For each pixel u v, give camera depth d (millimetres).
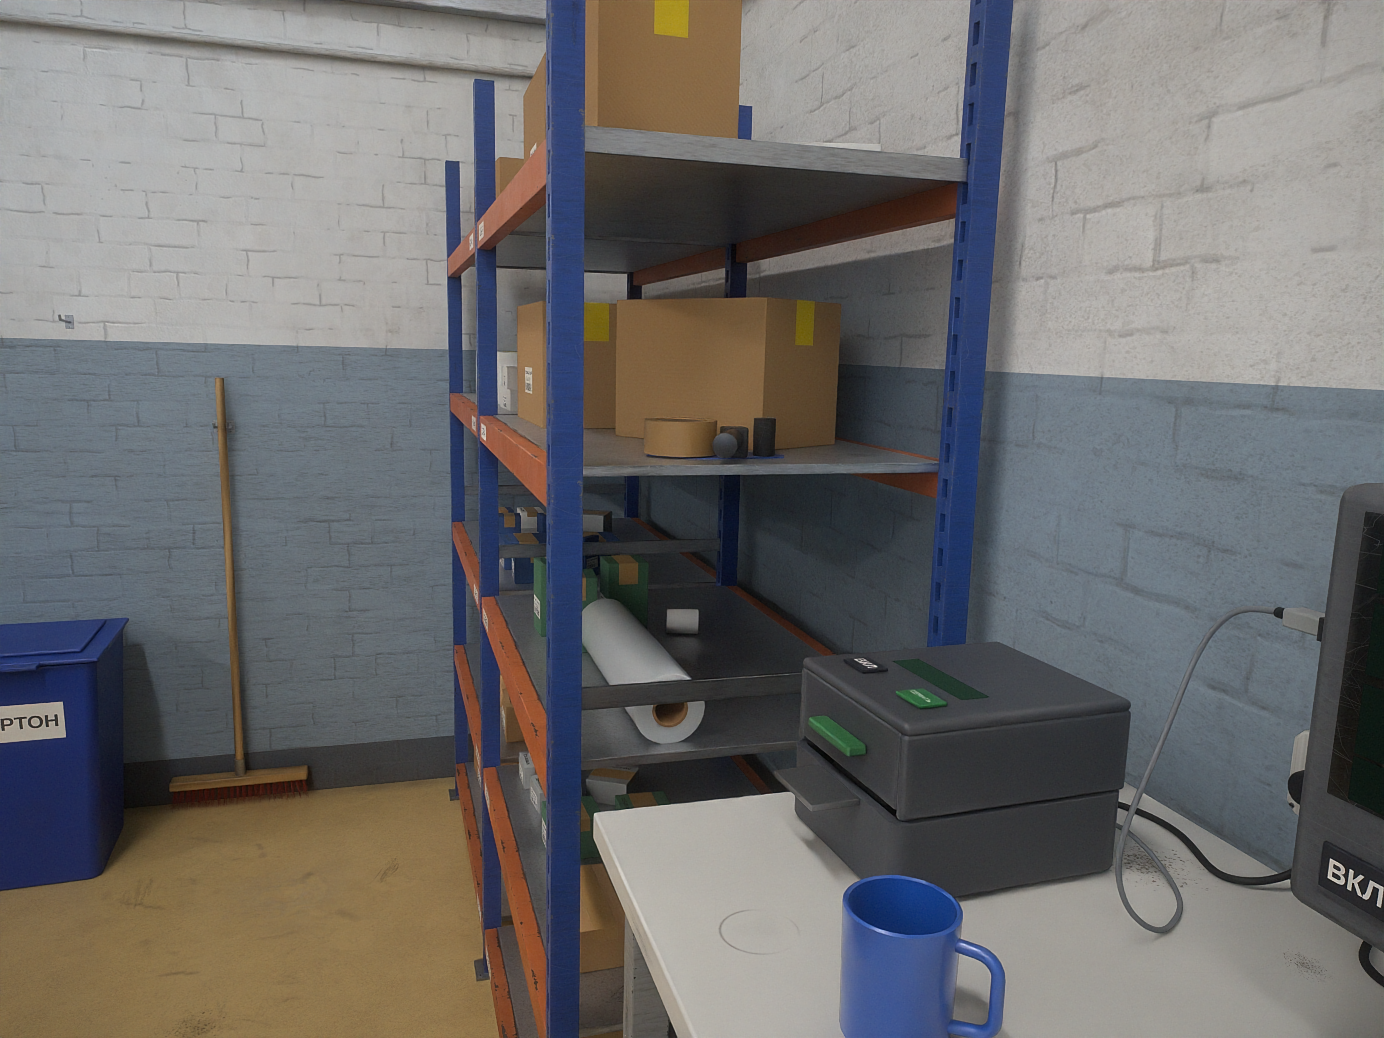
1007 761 890
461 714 3334
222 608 3229
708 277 2764
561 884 1365
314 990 2365
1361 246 929
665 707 1512
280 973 2426
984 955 681
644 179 1457
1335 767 645
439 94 3156
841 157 1321
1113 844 950
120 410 3053
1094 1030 736
